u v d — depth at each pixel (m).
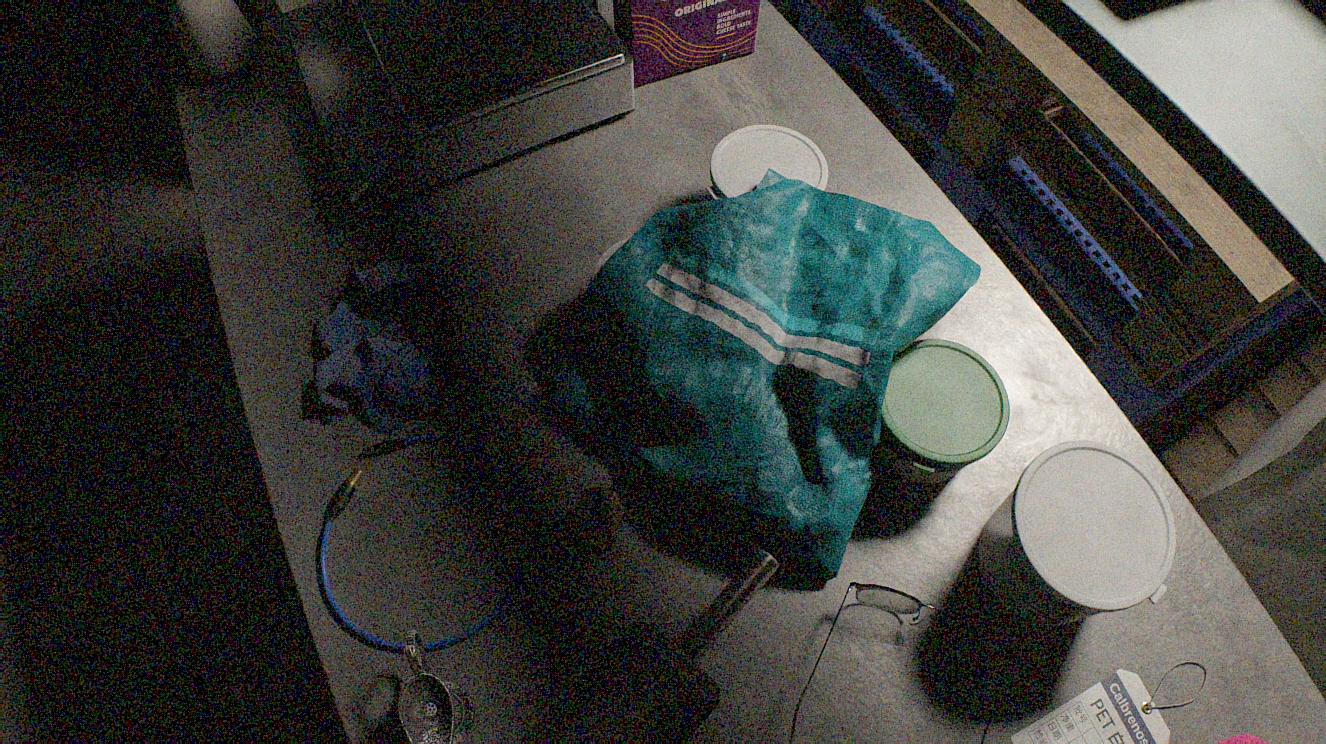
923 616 0.641
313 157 0.877
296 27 0.990
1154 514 0.571
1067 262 1.330
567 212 0.836
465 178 0.859
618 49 0.806
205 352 1.731
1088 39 0.368
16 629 1.416
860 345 0.631
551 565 0.661
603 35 0.816
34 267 1.851
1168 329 1.125
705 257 0.697
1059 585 0.545
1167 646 0.623
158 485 1.577
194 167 0.874
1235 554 1.295
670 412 0.672
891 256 0.671
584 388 0.711
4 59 2.274
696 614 0.643
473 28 0.823
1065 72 1.157
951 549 0.668
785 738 0.597
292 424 0.720
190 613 1.452
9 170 2.022
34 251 1.877
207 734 1.345
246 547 1.519
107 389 1.684
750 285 0.688
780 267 0.712
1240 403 1.522
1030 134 1.283
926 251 0.663
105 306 1.792
